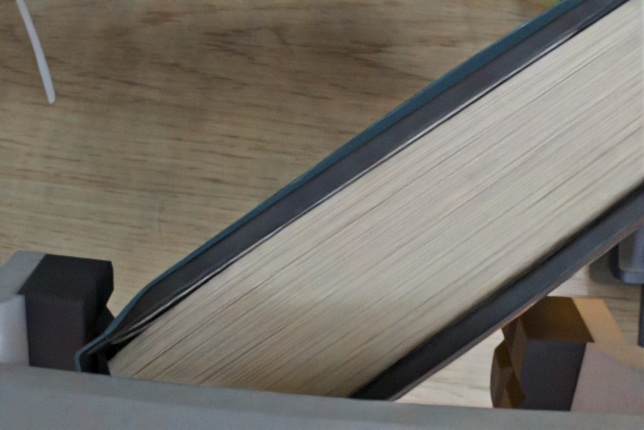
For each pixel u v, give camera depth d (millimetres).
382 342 115
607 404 112
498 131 118
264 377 113
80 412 75
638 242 379
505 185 118
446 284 116
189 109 484
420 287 116
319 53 483
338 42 483
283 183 479
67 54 490
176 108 485
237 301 114
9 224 485
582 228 118
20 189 486
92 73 488
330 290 115
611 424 80
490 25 480
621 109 120
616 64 120
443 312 115
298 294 115
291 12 485
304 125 481
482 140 118
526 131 118
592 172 118
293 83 483
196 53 486
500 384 130
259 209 116
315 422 77
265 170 480
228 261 114
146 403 77
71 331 117
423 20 482
